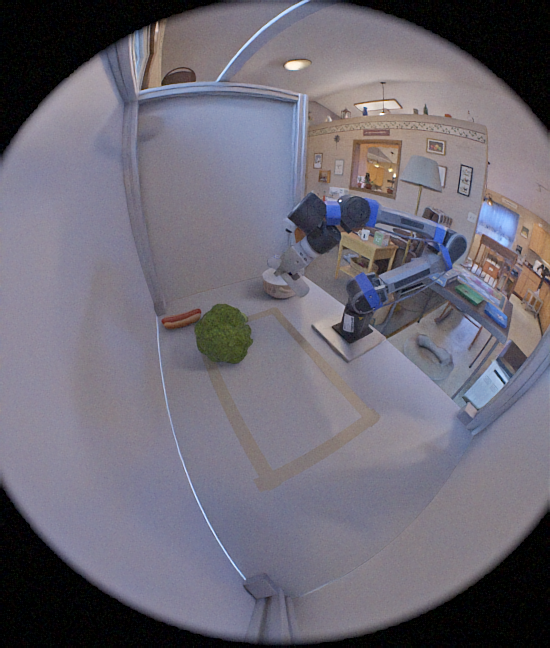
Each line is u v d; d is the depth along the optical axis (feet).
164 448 0.798
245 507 0.771
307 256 1.391
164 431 0.931
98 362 0.518
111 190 0.840
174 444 0.980
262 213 2.222
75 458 0.202
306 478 0.924
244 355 1.515
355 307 1.520
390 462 0.954
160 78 1.796
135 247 1.564
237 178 1.818
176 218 1.761
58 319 0.323
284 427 1.188
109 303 0.760
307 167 12.553
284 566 0.475
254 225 2.269
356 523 0.672
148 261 1.745
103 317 0.659
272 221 2.349
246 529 0.661
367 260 7.283
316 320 2.040
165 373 1.453
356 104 8.567
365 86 5.933
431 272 1.330
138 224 1.499
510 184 5.636
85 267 0.535
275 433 1.154
